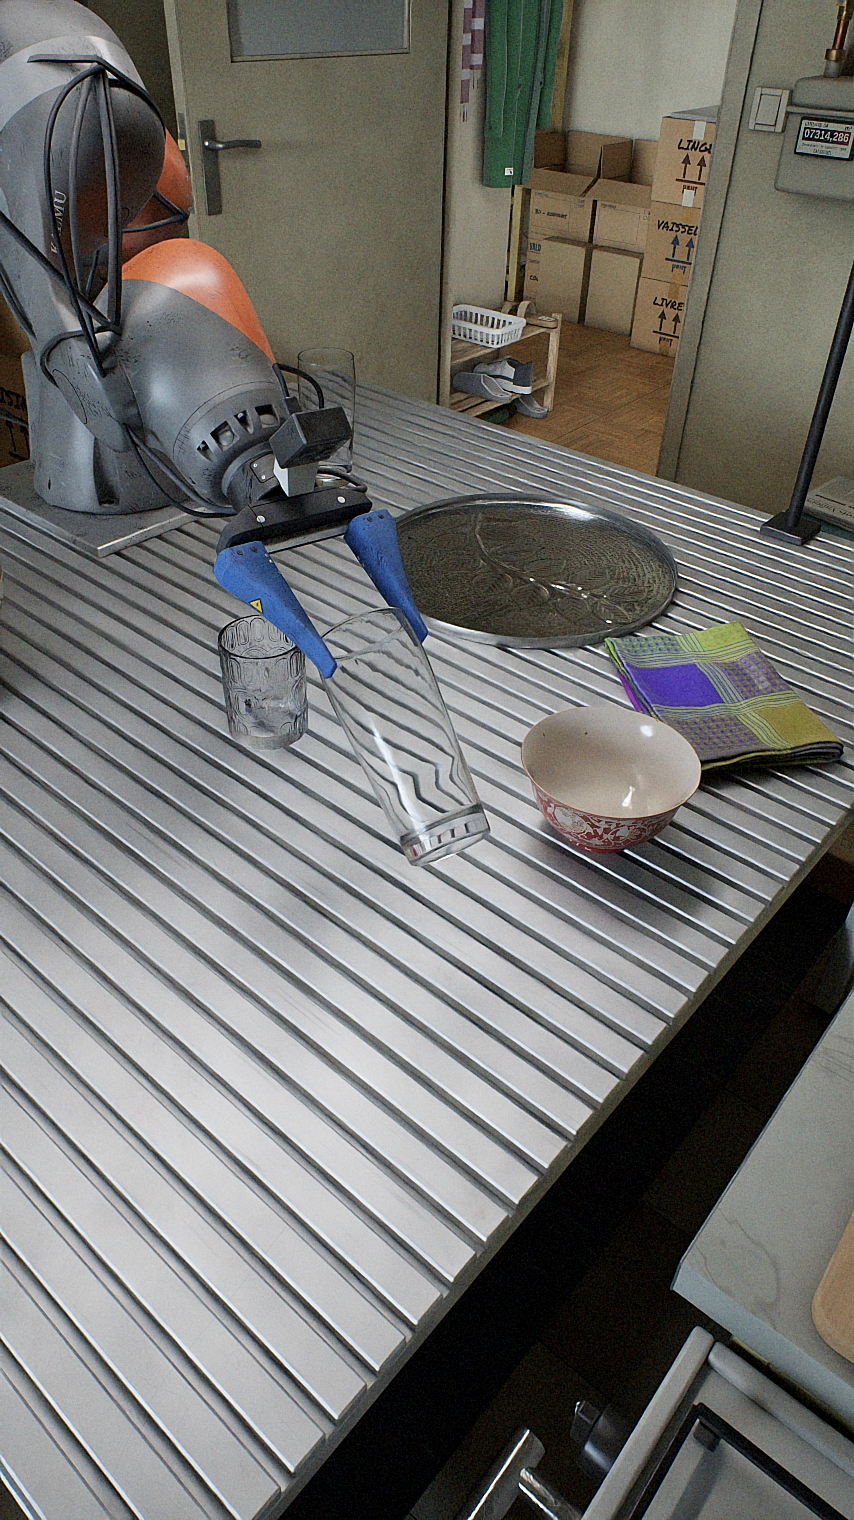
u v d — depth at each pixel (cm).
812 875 185.5
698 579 126.4
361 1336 56.6
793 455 260.1
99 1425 52.9
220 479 76.0
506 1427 124.3
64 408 128.3
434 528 135.4
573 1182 125.1
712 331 258.5
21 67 72.6
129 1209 63.2
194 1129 67.5
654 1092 135.3
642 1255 141.2
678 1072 137.8
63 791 92.1
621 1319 134.5
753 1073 164.7
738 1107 159.7
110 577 123.1
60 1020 72.6
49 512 133.1
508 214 373.0
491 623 116.7
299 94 242.9
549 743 90.0
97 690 104.7
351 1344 56.4
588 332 483.8
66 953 77.5
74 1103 67.5
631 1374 129.3
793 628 117.7
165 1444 53.4
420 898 83.7
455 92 282.1
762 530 136.5
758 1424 50.8
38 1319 56.9
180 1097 68.0
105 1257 59.7
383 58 254.7
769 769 97.2
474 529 135.1
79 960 78.5
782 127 225.4
